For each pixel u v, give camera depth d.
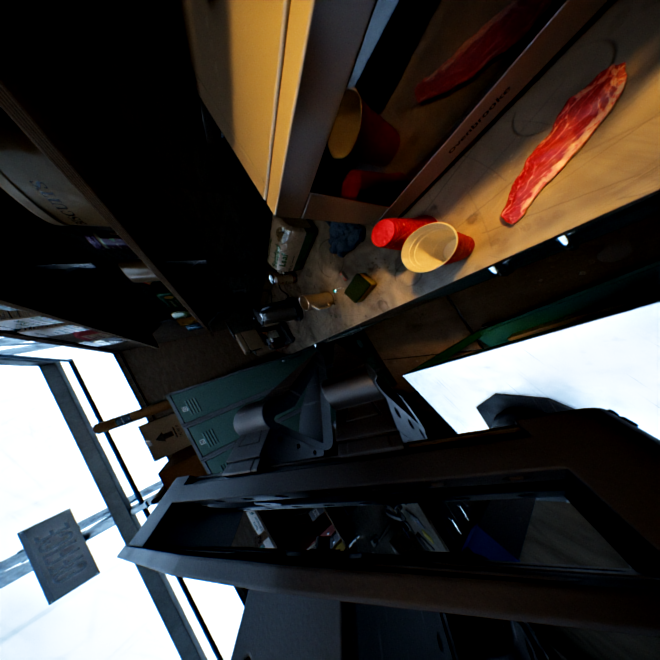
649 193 0.170
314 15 0.107
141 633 1.257
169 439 1.101
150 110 0.311
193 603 1.203
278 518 1.478
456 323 1.185
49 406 1.405
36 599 1.137
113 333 0.746
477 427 0.498
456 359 0.464
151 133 0.337
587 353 0.283
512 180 0.228
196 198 0.478
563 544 1.288
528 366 0.349
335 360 0.097
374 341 1.929
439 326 1.285
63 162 0.232
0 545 1.144
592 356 0.281
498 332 0.856
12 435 1.292
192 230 0.568
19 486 1.239
